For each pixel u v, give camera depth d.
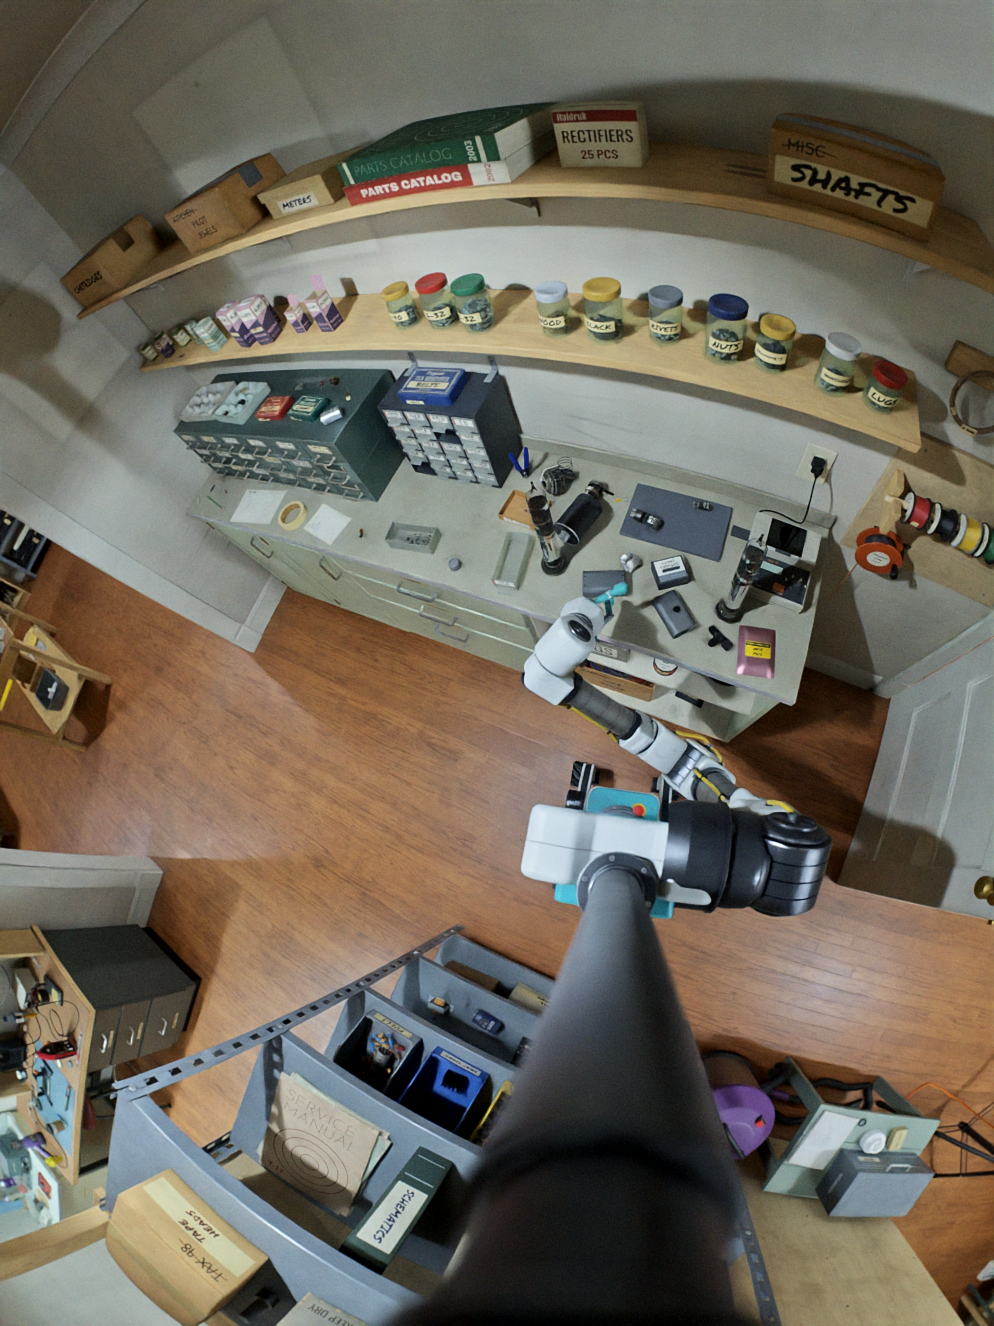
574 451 1.278
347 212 0.534
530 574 1.218
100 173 0.583
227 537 1.876
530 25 0.300
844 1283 0.397
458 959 1.644
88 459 1.315
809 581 1.012
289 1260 0.268
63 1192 0.873
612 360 0.713
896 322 0.534
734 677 1.030
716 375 0.660
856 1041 1.307
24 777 2.734
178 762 2.374
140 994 1.538
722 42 0.252
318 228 0.788
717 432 1.000
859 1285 0.370
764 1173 0.995
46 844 2.475
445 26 0.315
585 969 0.153
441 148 0.408
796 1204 0.803
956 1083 1.069
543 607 1.182
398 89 0.441
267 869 2.069
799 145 0.270
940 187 0.216
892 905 1.457
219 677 2.476
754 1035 1.434
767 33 0.211
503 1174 0.055
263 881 2.054
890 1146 0.792
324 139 0.554
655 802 1.449
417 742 2.106
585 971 0.151
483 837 1.919
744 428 0.949
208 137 0.533
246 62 0.361
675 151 0.421
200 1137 1.640
